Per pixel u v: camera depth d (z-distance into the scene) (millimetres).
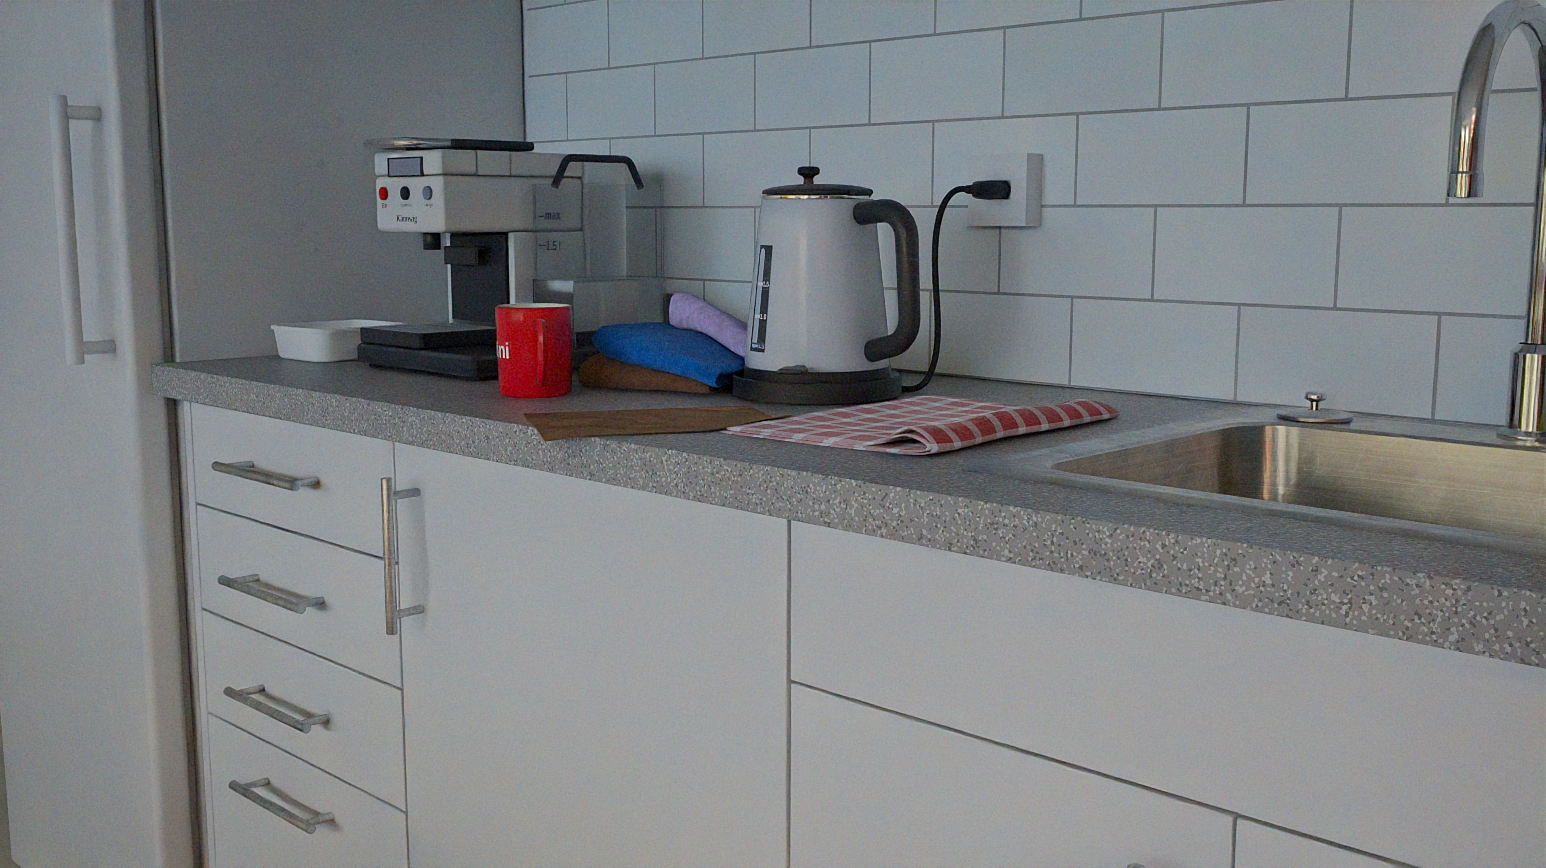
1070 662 1037
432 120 2231
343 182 2138
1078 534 974
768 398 1545
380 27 2154
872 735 1174
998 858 1099
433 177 1817
